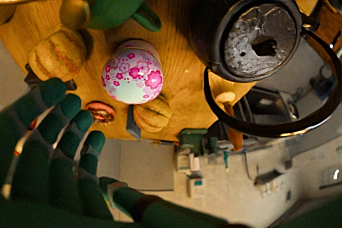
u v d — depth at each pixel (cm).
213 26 7.5
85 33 13.5
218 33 7.9
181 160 124.8
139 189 116.8
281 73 119.9
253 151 151.8
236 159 144.9
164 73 23.2
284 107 141.5
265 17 5.4
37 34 10.0
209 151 53.3
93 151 8.3
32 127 12.8
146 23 9.0
